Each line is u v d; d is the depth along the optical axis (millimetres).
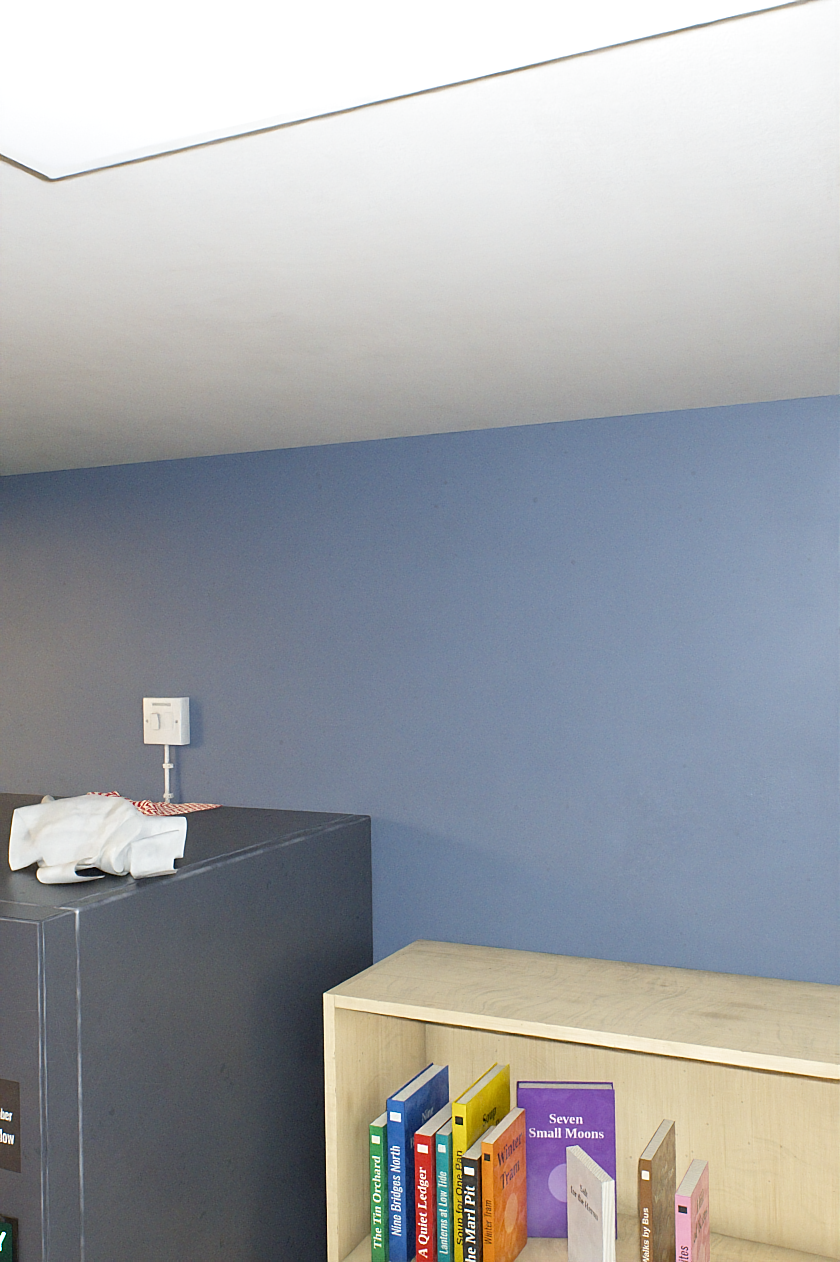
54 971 1283
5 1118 1283
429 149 799
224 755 2129
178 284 1096
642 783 1793
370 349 1359
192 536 2156
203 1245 1521
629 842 1802
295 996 1735
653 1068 1771
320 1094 1797
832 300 1185
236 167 825
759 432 1713
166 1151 1455
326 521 2032
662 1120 1766
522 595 1876
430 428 1890
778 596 1703
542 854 1864
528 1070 1859
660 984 1687
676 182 865
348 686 2016
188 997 1500
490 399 1662
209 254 1012
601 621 1819
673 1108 1758
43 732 2317
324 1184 1804
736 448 1728
